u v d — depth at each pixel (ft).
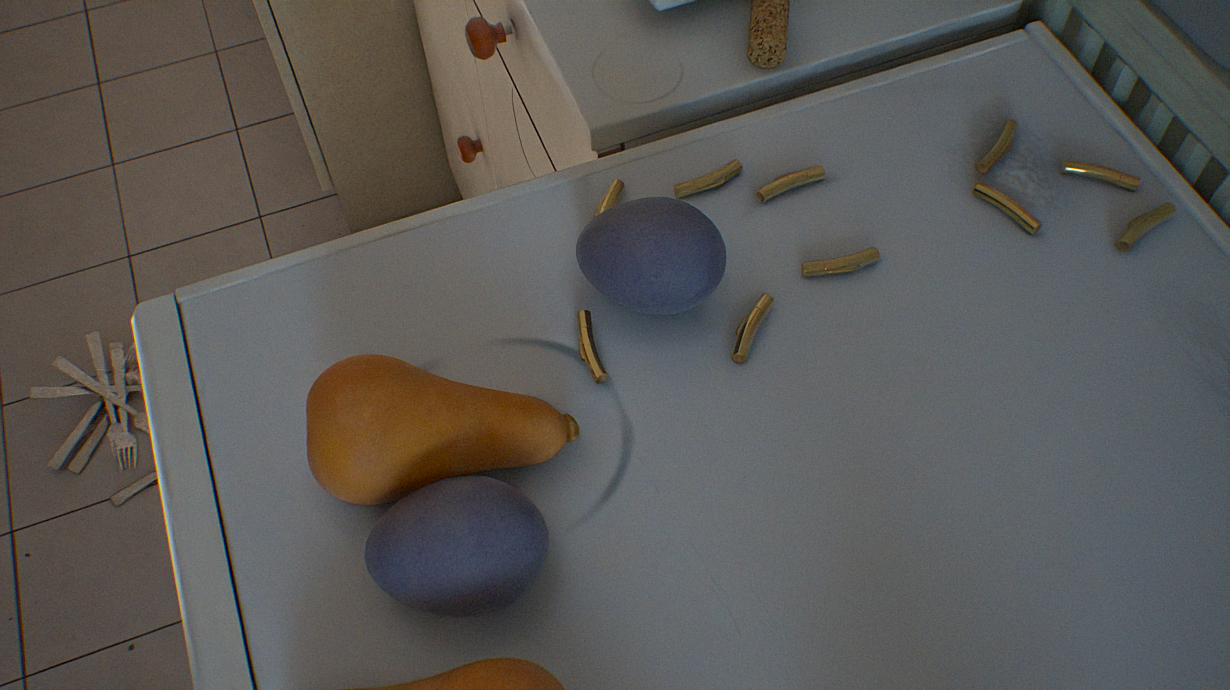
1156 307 1.865
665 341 1.860
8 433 5.037
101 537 4.735
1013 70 2.188
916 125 2.115
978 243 1.953
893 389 1.794
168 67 6.353
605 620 1.597
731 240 1.975
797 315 1.881
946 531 1.655
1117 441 1.729
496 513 1.492
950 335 1.848
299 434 1.785
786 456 1.733
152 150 5.992
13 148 6.036
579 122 2.189
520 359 1.850
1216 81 1.908
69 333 5.336
